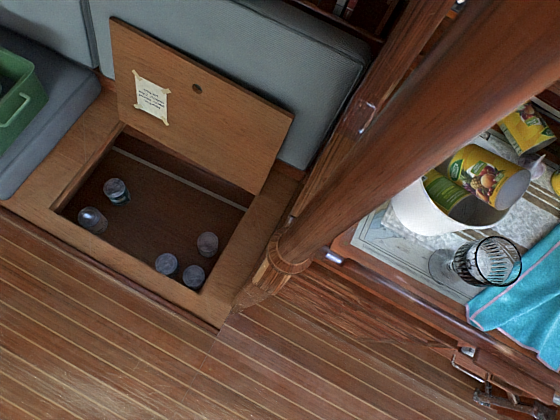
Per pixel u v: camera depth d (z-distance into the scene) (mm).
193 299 1127
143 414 1286
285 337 1441
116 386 1300
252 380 1375
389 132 171
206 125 1097
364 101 542
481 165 603
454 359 1150
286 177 1302
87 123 1249
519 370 700
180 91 1037
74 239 1127
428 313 673
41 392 1259
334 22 878
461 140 151
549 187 816
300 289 1074
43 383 1268
